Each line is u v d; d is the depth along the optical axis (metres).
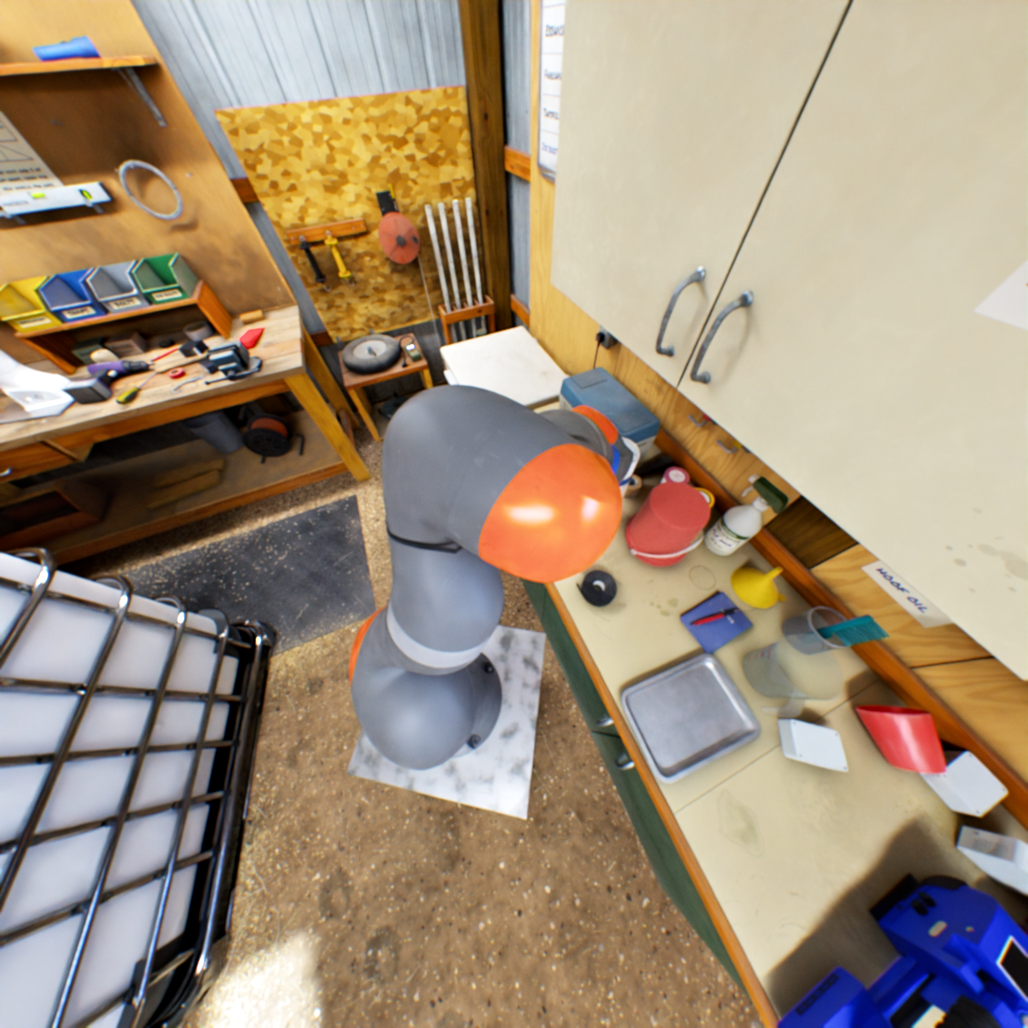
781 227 0.390
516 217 1.960
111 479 2.045
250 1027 1.005
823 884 0.572
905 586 0.654
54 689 0.840
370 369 2.049
